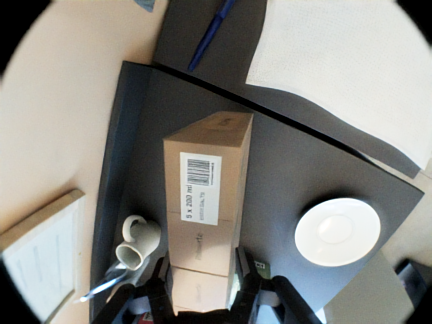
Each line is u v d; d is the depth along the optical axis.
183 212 0.143
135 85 0.283
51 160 0.213
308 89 0.277
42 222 0.207
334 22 0.244
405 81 0.250
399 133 0.274
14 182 0.173
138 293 0.136
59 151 0.220
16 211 0.185
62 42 0.163
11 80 0.131
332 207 0.322
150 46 0.301
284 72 0.273
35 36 0.133
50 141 0.201
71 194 0.261
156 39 0.307
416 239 1.259
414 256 1.305
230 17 0.267
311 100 0.282
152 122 0.338
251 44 0.275
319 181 0.325
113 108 0.277
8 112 0.141
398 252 1.316
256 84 0.287
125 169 0.366
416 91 0.251
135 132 0.344
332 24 0.245
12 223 0.183
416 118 0.263
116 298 0.125
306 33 0.254
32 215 0.208
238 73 0.291
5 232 0.173
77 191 0.270
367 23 0.235
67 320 0.383
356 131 0.289
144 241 0.355
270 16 0.253
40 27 0.133
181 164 0.130
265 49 0.269
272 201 0.351
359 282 0.898
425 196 1.152
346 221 0.334
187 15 0.274
